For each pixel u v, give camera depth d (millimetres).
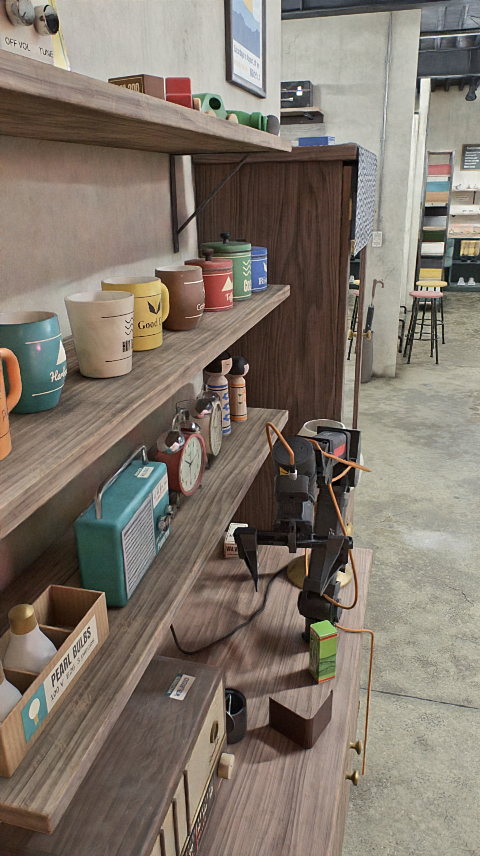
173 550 961
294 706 1153
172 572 906
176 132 796
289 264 1498
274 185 1446
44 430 601
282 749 1066
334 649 1191
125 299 736
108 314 729
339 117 5135
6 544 879
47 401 650
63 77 491
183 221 1440
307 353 1561
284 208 1458
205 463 1260
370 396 5239
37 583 887
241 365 1425
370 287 5527
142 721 840
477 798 1814
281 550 1645
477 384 5498
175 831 766
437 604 2649
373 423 4651
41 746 627
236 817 952
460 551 3024
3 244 822
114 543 793
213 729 897
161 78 782
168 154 1326
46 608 770
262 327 1568
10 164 823
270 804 971
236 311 1151
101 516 799
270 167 1435
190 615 1402
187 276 972
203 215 1512
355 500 3528
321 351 1550
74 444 567
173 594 857
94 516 805
